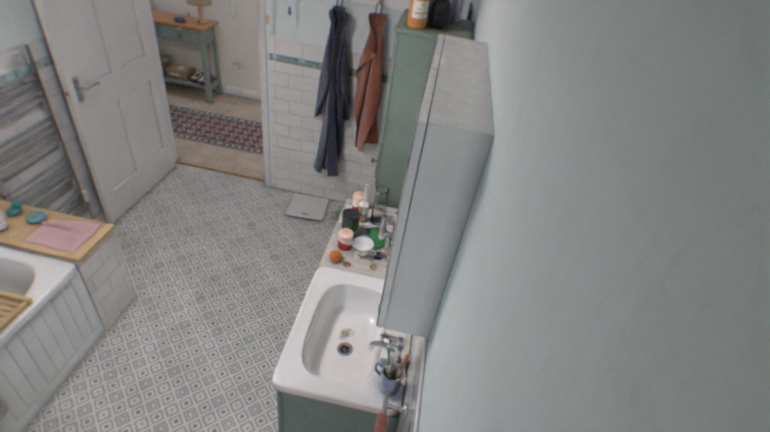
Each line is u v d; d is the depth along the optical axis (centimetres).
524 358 39.0
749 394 15.0
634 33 30.3
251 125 456.3
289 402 155.2
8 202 237.0
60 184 274.5
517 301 44.8
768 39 17.6
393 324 118.0
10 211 226.7
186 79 475.9
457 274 91.0
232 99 498.4
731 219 17.6
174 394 226.2
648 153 25.2
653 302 21.7
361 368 174.7
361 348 182.1
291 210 353.2
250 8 445.8
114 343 243.8
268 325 267.4
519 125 61.4
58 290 204.9
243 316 270.0
